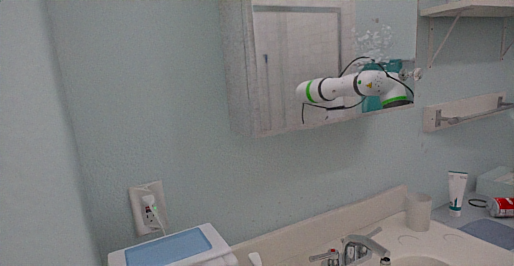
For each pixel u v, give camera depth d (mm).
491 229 974
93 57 555
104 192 600
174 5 606
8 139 182
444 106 1052
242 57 584
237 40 591
